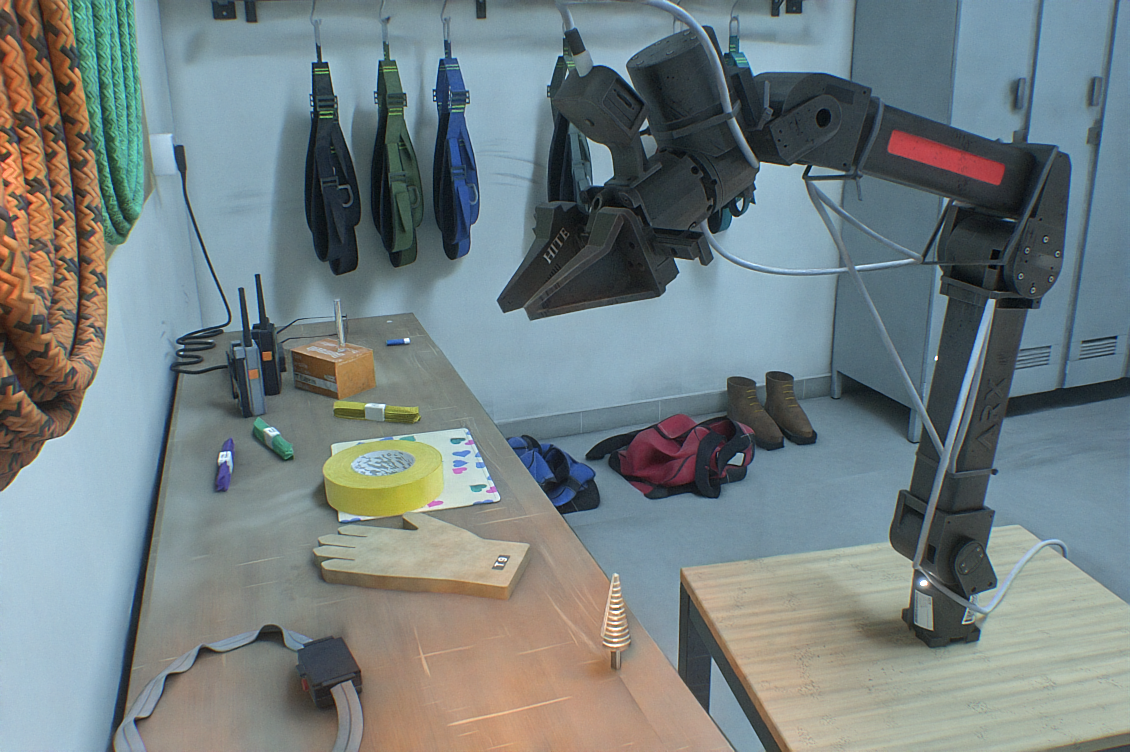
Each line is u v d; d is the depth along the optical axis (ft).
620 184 1.988
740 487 9.385
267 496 3.893
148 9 7.110
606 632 2.676
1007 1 8.947
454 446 4.336
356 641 2.905
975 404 2.586
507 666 2.772
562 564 3.326
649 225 1.946
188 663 2.793
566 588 3.175
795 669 2.770
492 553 3.300
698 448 9.268
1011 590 3.139
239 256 9.050
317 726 2.530
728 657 2.891
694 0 9.756
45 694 2.082
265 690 2.680
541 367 10.438
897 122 2.204
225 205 8.870
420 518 3.562
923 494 2.749
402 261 9.176
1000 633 2.908
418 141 9.278
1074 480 9.335
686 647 3.344
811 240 11.083
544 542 3.480
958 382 2.616
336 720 2.553
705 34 1.868
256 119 8.733
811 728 2.522
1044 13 9.126
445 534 3.438
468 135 8.773
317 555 3.312
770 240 10.902
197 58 8.416
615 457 9.857
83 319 1.115
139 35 6.180
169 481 4.050
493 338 10.153
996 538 3.478
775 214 10.822
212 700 2.639
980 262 2.469
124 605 3.188
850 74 10.600
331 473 3.777
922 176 2.281
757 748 5.836
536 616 3.019
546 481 8.746
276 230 9.090
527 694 2.646
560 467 9.083
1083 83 9.533
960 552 2.667
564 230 2.045
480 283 9.922
